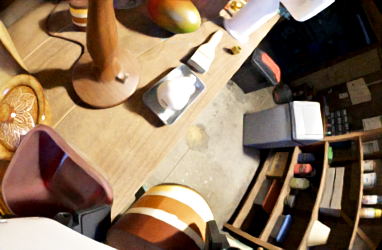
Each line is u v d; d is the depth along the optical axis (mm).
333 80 1553
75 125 203
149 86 276
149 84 277
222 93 1496
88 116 216
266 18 334
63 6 194
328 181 757
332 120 1200
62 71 198
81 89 199
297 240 800
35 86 119
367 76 920
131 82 242
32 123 117
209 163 1282
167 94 228
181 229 83
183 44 333
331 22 1893
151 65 285
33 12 148
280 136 1074
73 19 183
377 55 596
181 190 124
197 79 312
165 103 239
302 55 3056
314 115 888
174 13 242
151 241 67
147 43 289
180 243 73
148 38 292
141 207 100
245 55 449
